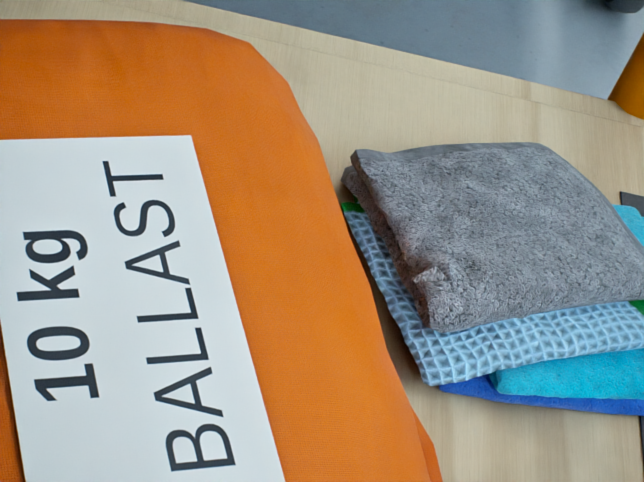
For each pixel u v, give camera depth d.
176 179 0.557
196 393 0.497
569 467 0.675
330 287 0.561
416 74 0.825
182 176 0.559
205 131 0.584
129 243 0.532
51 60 0.588
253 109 0.608
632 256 0.714
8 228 0.523
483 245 0.693
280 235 0.562
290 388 0.514
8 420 0.475
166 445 0.481
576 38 1.714
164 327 0.512
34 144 0.551
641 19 1.769
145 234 0.536
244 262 0.545
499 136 0.808
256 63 0.647
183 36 0.632
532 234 0.704
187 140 0.572
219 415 0.494
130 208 0.543
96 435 0.477
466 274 0.678
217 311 0.522
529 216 0.711
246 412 0.497
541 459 0.674
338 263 0.573
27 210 0.530
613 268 0.702
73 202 0.538
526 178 0.730
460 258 0.685
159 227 0.540
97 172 0.550
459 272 0.678
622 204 0.795
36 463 0.465
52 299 0.508
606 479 0.676
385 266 0.708
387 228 0.714
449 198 0.714
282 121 0.617
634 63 0.838
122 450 0.476
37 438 0.471
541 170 0.740
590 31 1.729
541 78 1.652
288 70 0.801
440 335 0.681
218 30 0.808
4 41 0.593
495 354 0.675
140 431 0.482
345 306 0.562
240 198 0.567
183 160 0.564
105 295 0.514
